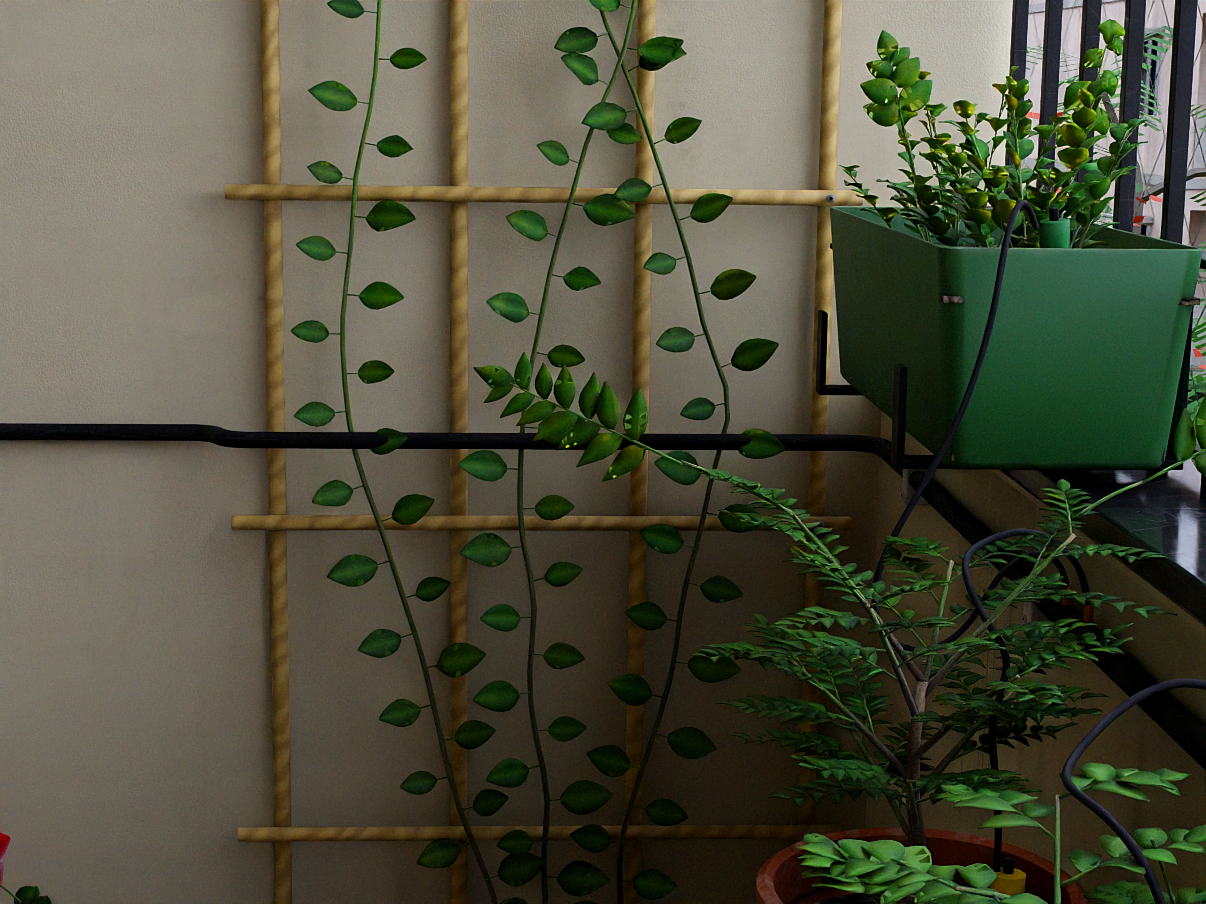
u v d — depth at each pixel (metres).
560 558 1.912
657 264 1.806
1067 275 1.240
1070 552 1.062
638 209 1.837
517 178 1.846
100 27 1.804
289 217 1.842
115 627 1.902
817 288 1.860
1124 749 1.160
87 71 1.811
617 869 1.892
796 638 1.023
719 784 1.959
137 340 1.855
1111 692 1.185
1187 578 1.056
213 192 1.835
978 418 1.262
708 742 1.872
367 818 1.948
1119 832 0.821
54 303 1.846
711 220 1.797
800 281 1.876
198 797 1.936
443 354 1.872
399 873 1.959
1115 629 1.028
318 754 1.934
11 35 1.802
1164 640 1.092
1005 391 1.258
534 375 1.879
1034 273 1.239
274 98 1.803
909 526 1.768
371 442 1.825
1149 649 1.117
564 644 1.856
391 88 1.826
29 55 1.806
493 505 1.899
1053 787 1.308
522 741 1.942
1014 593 1.078
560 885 1.881
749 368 1.830
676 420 1.893
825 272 1.853
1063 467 1.274
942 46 1.844
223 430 1.831
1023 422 1.264
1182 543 1.128
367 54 1.820
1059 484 1.129
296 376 1.869
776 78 1.842
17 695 1.909
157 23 1.806
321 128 1.830
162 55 1.811
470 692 1.931
